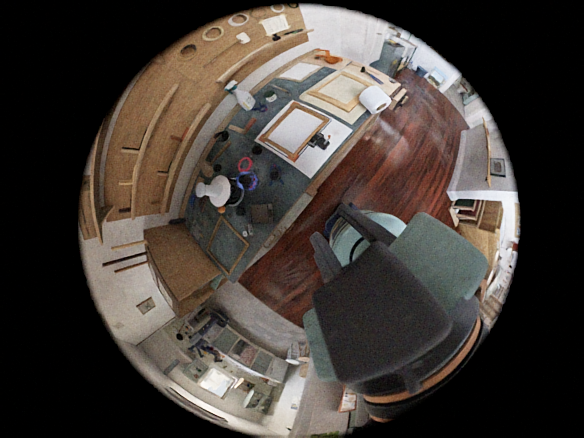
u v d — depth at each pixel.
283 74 0.476
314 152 0.558
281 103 0.541
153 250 0.464
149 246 0.447
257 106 0.570
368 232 0.076
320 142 0.516
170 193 0.603
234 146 0.641
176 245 0.671
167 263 0.514
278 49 0.257
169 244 0.619
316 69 0.419
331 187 1.383
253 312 1.977
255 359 1.840
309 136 0.530
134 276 0.401
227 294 2.043
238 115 0.603
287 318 1.823
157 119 0.177
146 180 0.351
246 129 0.593
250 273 1.798
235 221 0.709
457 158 0.756
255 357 1.897
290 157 0.565
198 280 0.636
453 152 0.773
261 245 0.702
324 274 0.086
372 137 1.169
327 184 1.386
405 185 1.175
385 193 1.256
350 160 1.287
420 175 1.089
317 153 0.556
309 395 0.525
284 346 2.057
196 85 0.222
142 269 0.517
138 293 0.438
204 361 1.138
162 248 0.543
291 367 1.990
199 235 0.803
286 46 0.246
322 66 0.402
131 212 0.284
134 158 0.193
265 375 1.469
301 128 0.547
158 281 0.452
